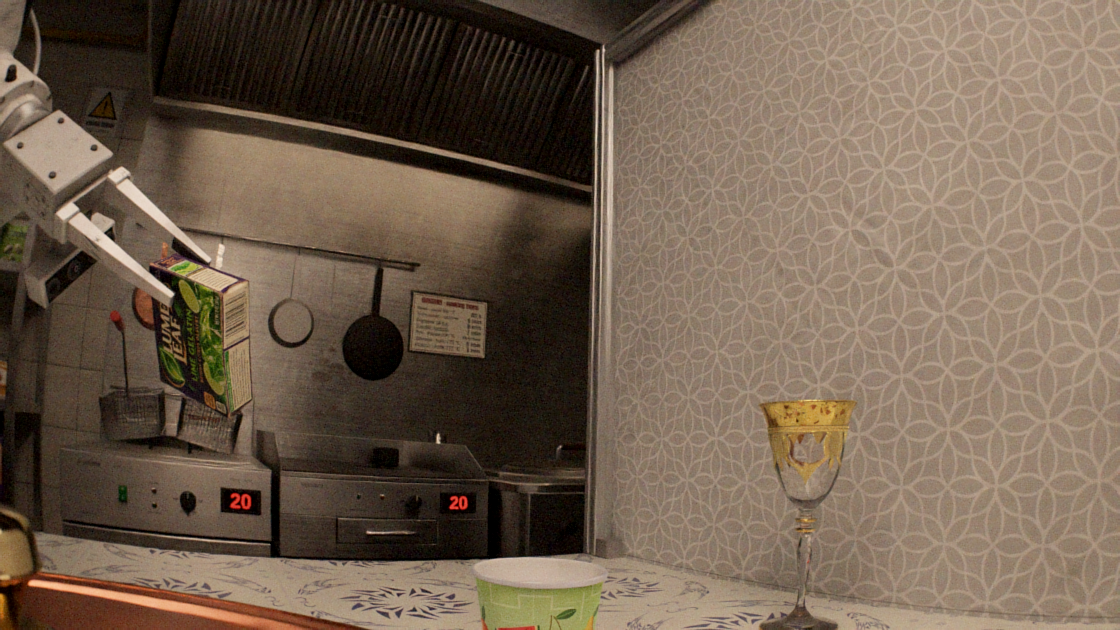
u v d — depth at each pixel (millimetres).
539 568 485
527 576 481
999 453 459
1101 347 384
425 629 491
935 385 527
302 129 2134
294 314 2079
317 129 2144
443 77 2239
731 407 754
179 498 1218
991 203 487
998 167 480
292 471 1383
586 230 2836
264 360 2039
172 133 1911
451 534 1570
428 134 2337
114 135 1781
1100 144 385
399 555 1488
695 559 769
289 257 2129
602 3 1693
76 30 1624
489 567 464
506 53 2270
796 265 691
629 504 897
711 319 801
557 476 1903
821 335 652
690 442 808
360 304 2256
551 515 1572
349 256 2253
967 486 482
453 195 2511
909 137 569
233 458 1566
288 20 1877
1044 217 438
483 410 2467
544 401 2616
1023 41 446
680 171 882
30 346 1553
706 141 840
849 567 578
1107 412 373
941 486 506
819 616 528
